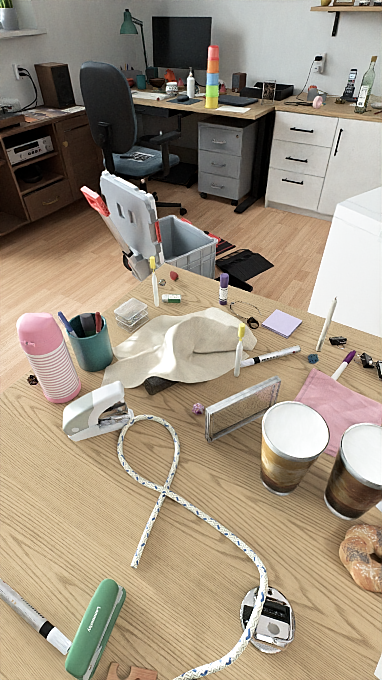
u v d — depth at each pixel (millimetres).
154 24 2913
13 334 1942
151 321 857
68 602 471
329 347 801
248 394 598
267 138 2839
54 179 2679
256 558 476
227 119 2811
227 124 2704
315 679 415
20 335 587
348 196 2609
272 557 505
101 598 430
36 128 2586
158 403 698
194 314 887
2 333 1949
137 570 496
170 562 502
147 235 1768
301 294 2160
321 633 444
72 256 2515
